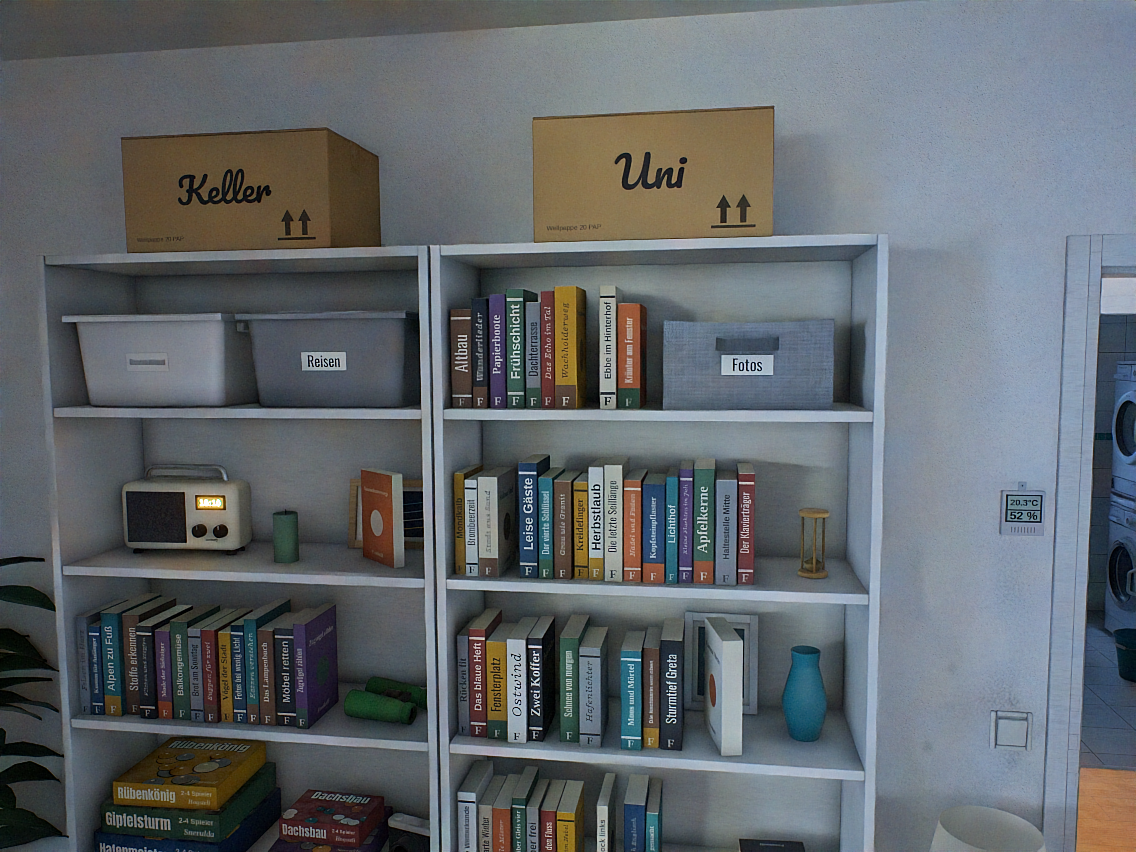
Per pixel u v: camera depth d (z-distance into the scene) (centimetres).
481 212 191.8
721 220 155.6
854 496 173.7
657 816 169.0
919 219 177.9
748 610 187.9
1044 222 174.3
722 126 154.1
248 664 179.8
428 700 171.1
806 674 170.3
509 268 189.7
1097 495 622.6
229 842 186.4
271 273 198.3
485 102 189.7
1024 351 177.0
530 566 168.7
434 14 179.9
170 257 172.0
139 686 183.7
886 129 177.4
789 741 171.8
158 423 205.9
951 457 180.9
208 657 180.6
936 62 174.9
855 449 173.0
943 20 174.1
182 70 199.8
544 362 165.5
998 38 172.8
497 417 164.5
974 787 185.9
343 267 185.9
